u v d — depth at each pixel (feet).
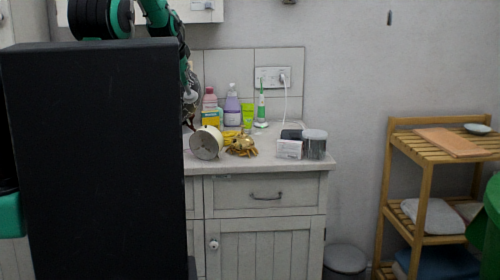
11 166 2.180
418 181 6.100
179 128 1.978
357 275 5.542
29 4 4.725
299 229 4.640
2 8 4.188
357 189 6.115
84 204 2.037
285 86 5.341
